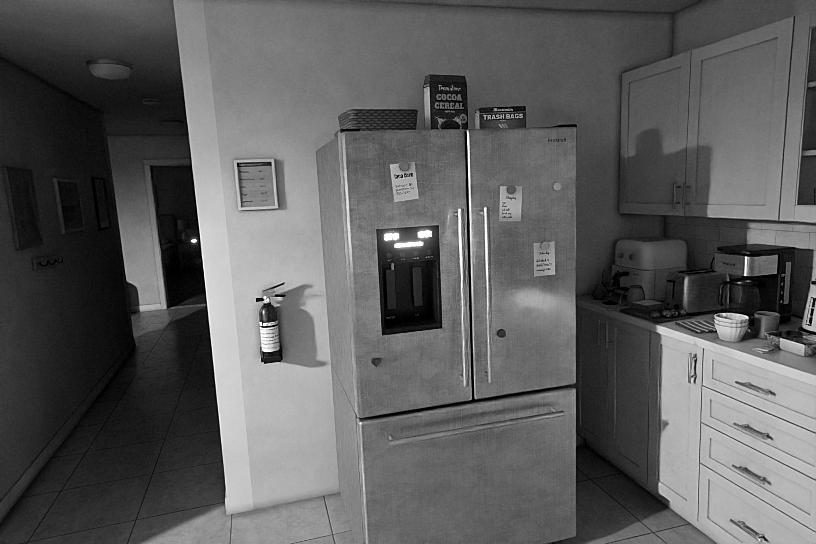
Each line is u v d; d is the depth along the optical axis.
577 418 3.133
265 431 2.680
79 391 4.019
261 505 2.727
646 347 2.517
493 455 2.136
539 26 2.775
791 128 2.067
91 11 2.517
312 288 2.644
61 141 4.130
